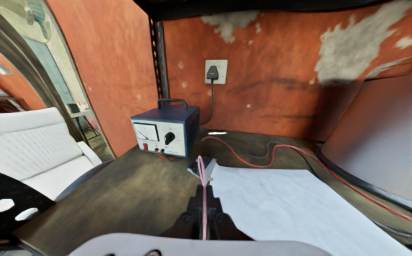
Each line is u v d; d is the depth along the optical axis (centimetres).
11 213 10.5
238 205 15.4
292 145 33.7
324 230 11.5
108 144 74.3
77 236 10.3
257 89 36.1
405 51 22.7
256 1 24.3
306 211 13.9
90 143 158.5
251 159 26.6
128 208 14.2
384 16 21.1
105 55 42.7
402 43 22.3
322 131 36.7
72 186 32.8
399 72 14.2
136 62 41.3
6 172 50.7
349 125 19.9
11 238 10.4
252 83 35.6
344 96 29.8
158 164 23.9
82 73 50.5
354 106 19.7
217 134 40.6
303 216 13.3
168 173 21.4
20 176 53.9
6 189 10.1
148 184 18.6
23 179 55.4
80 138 104.1
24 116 56.2
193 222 5.0
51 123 67.1
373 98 16.4
